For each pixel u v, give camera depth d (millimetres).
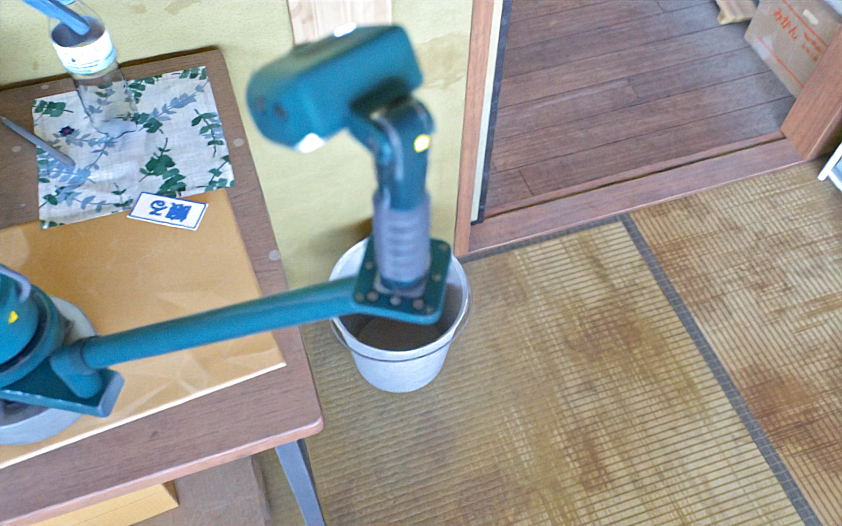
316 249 1577
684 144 1975
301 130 385
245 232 910
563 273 1747
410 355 1383
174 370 808
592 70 2128
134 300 855
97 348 621
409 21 1181
